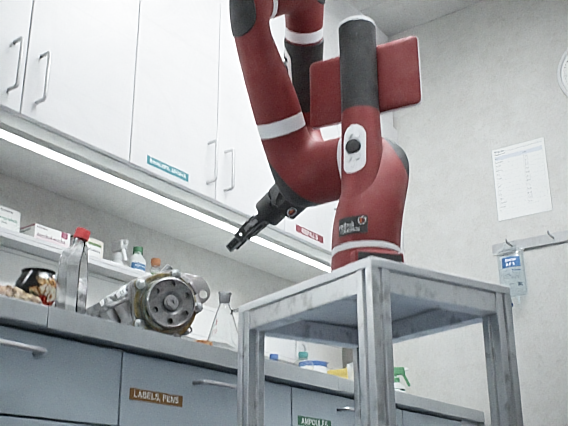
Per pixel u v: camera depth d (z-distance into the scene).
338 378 2.276
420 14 3.607
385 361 1.301
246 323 1.632
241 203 2.571
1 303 1.450
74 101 2.089
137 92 2.288
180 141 2.394
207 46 2.598
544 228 3.071
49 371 1.539
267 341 3.011
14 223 2.184
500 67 3.376
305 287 1.484
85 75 2.139
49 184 2.354
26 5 2.026
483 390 3.044
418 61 1.722
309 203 1.819
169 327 1.918
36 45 2.025
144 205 2.509
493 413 1.443
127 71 2.273
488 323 1.493
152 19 2.406
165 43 2.432
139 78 2.307
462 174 3.348
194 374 1.856
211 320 2.784
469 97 3.427
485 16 3.488
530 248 3.083
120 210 2.551
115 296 2.017
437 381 3.166
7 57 1.945
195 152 2.440
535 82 3.259
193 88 2.495
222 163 2.535
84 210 2.496
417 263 3.362
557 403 2.868
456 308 1.452
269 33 1.745
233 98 2.653
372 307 1.317
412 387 3.224
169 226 2.689
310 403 2.195
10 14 1.979
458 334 3.166
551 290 2.990
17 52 1.972
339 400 2.312
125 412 1.668
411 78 1.713
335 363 3.348
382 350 1.310
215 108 2.564
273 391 2.077
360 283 1.353
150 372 1.747
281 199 1.965
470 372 3.094
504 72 3.358
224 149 2.558
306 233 2.837
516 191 3.178
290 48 1.904
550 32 3.279
